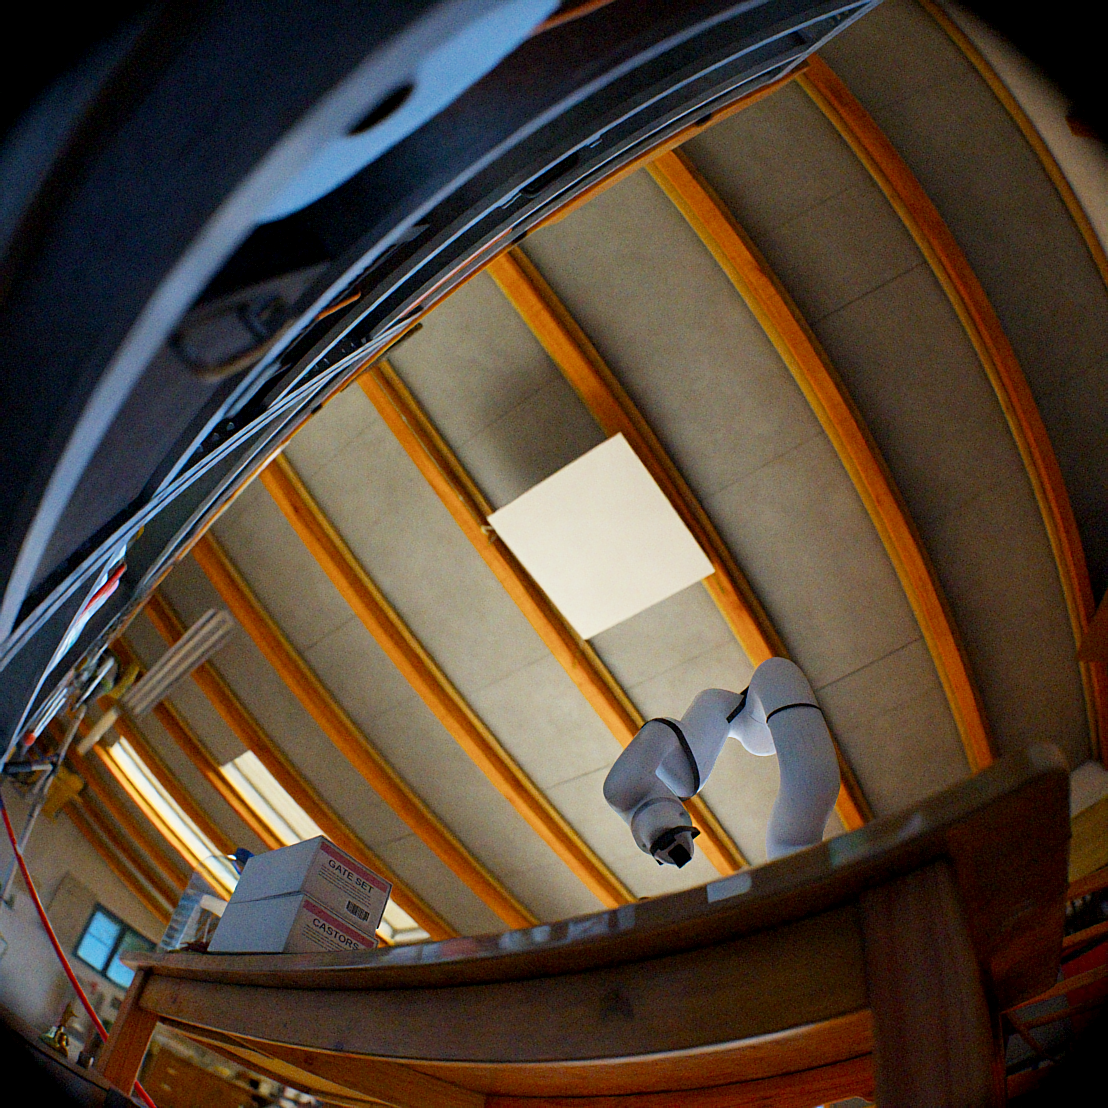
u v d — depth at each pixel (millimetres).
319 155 244
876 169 1691
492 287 2267
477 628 2880
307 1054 808
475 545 2581
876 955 334
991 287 1759
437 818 3464
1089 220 1451
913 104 1543
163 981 927
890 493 2081
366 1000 616
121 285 222
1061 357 1759
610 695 2777
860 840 384
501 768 3082
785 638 2533
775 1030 347
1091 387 1752
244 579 3137
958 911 316
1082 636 2108
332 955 644
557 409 2403
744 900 412
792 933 407
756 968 401
